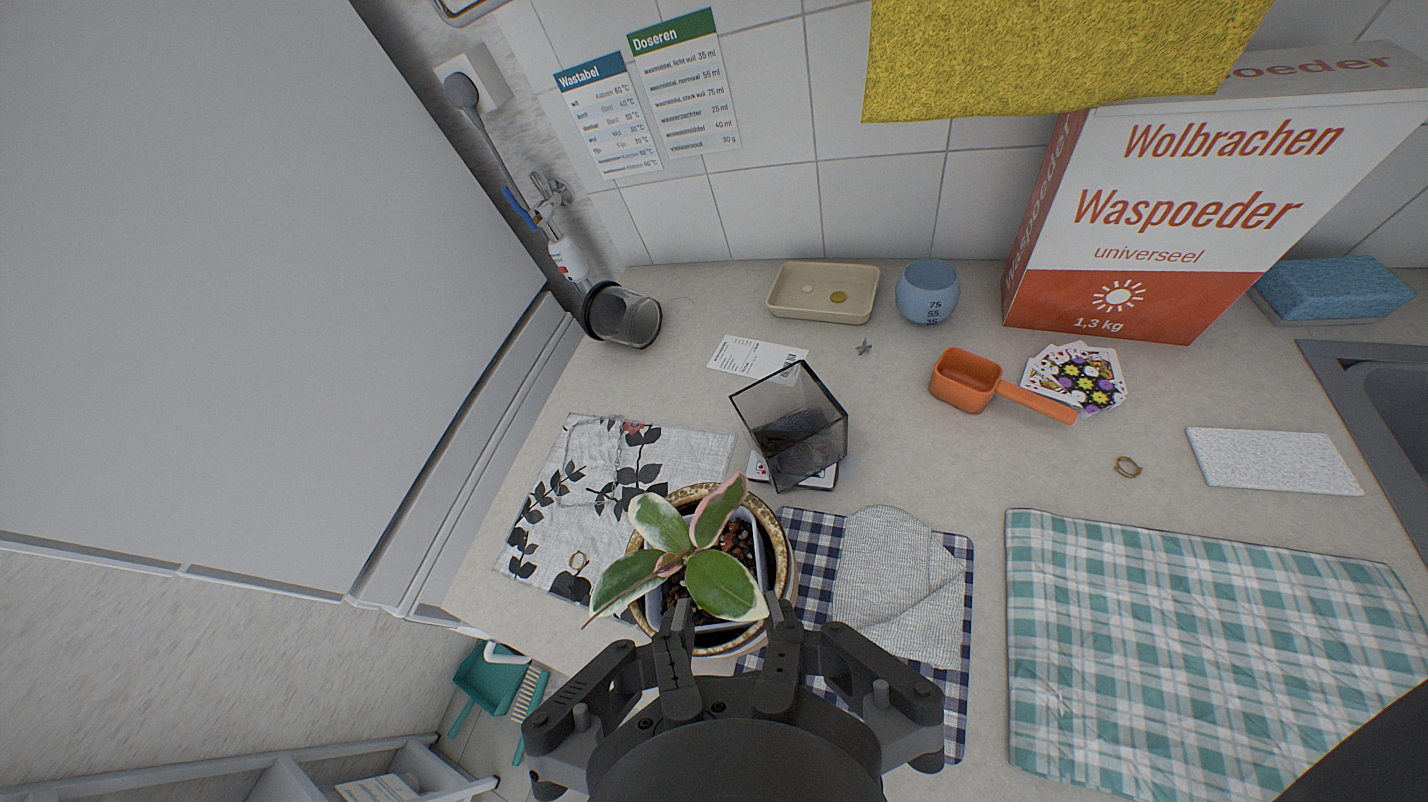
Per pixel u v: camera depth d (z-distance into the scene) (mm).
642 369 556
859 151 433
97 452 262
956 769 250
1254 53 230
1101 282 344
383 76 409
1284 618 231
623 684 152
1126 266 322
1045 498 328
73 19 222
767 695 109
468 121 535
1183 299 323
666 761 70
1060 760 226
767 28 355
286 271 362
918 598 312
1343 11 225
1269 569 247
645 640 362
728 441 454
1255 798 193
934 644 284
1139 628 255
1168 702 229
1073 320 389
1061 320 395
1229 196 250
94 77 235
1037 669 255
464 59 421
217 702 712
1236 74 222
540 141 539
